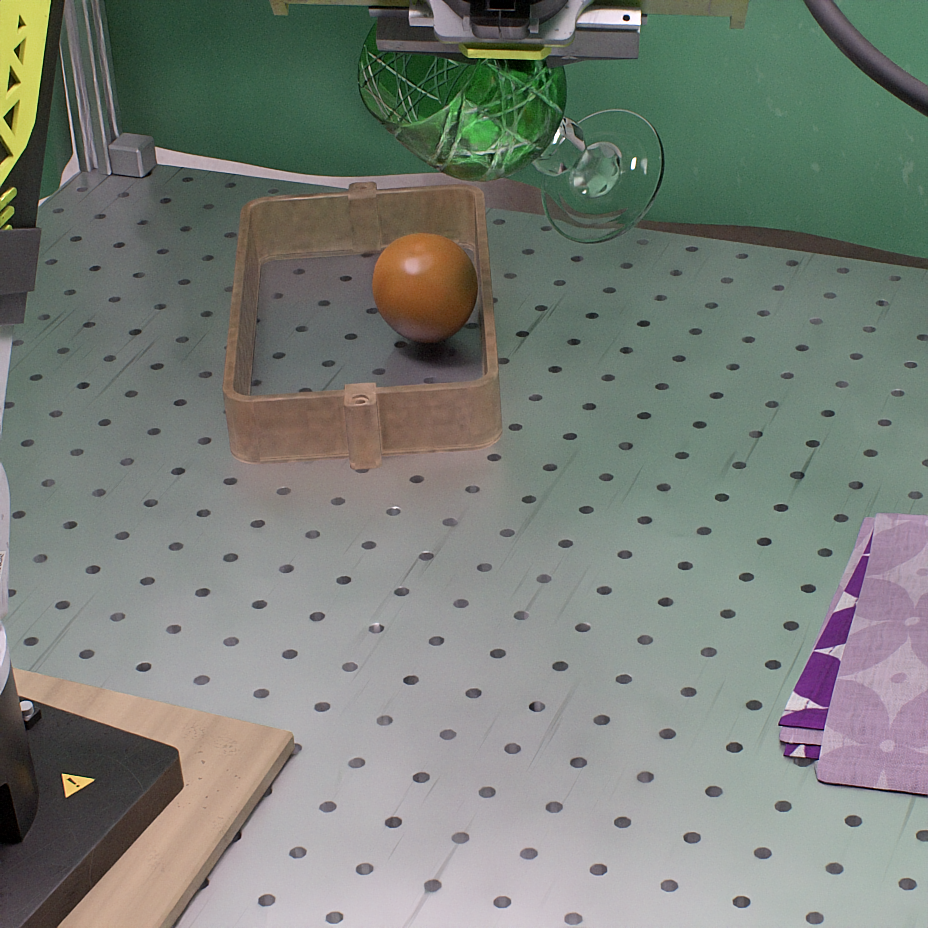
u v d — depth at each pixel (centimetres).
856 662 88.7
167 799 84.3
